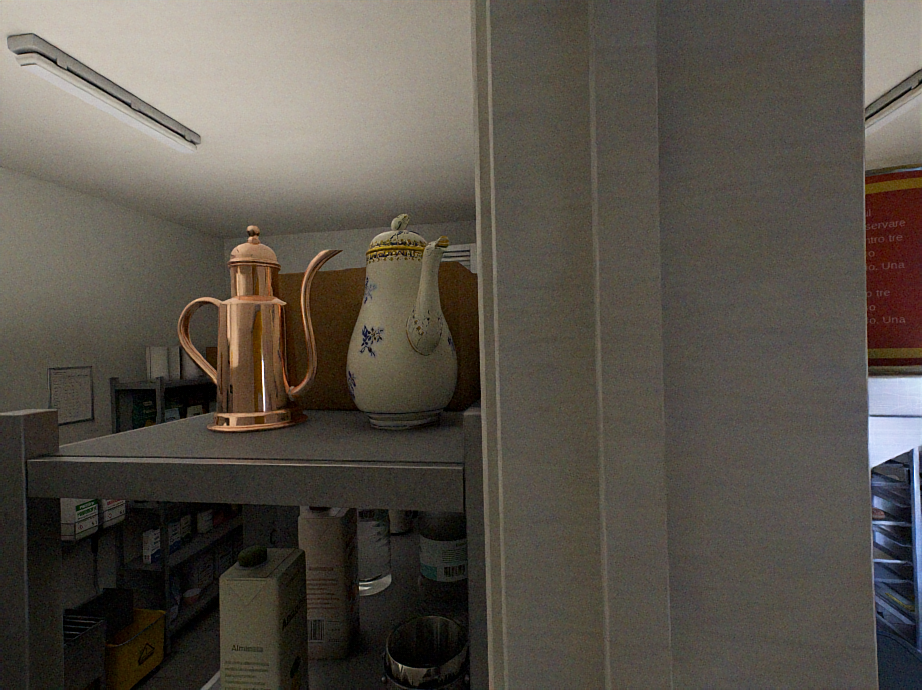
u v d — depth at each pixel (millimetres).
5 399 2224
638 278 186
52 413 413
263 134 1956
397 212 3141
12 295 2264
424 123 1893
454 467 324
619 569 189
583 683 205
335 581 665
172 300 3229
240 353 489
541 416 206
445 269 584
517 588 209
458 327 581
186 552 2930
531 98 205
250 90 1625
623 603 189
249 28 1315
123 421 2831
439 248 409
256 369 491
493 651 230
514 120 206
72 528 2335
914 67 1623
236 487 355
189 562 3116
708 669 195
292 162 2255
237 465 355
